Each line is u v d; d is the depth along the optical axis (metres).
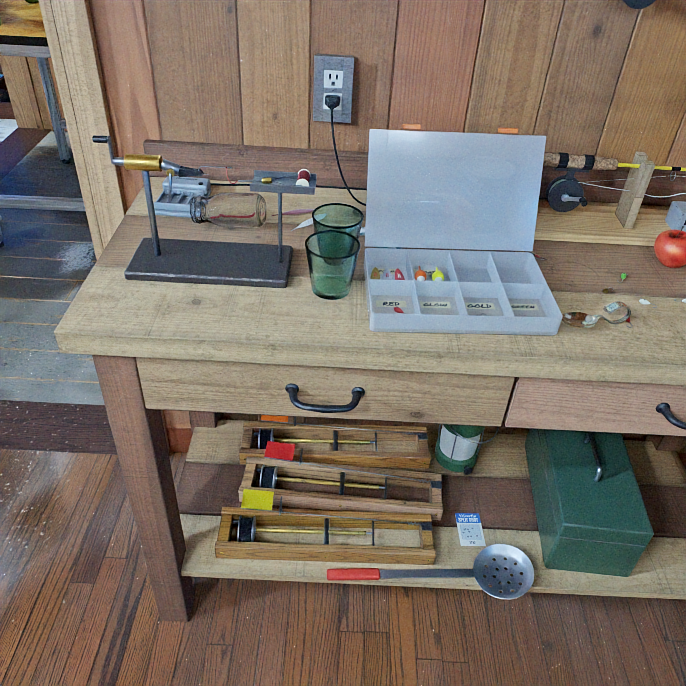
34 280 2.435
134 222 1.136
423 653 1.414
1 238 2.595
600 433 1.481
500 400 0.983
